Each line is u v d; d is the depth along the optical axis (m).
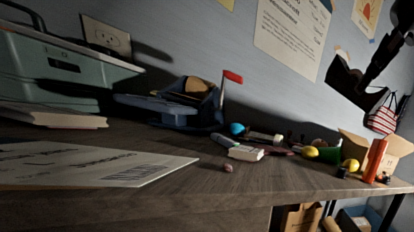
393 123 1.034
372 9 0.703
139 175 0.134
